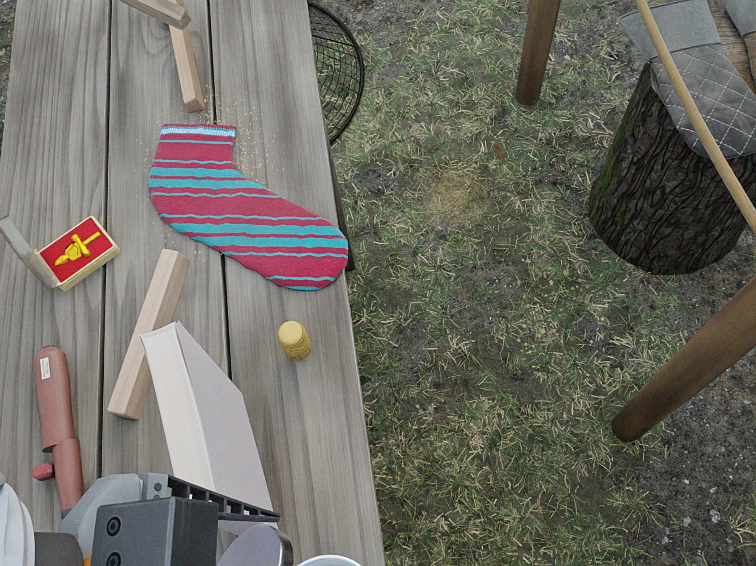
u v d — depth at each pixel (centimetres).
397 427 152.0
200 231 72.5
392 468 148.4
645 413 128.8
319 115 78.7
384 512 144.8
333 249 70.7
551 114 184.0
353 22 202.0
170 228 73.8
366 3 204.8
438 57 194.5
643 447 146.9
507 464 147.2
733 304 89.7
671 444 146.7
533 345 157.7
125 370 65.3
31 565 29.9
